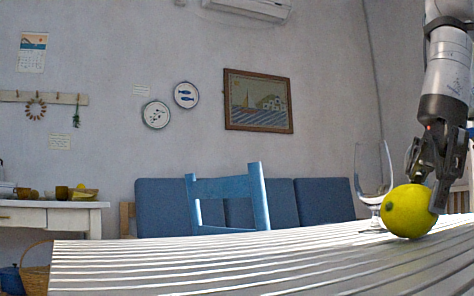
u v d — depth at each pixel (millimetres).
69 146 2218
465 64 413
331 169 3168
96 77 2361
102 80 2378
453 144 374
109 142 2345
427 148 450
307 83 3186
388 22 3457
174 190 2327
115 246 507
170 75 2611
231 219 2445
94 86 2347
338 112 3308
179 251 455
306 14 3323
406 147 3265
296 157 3011
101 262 359
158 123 2511
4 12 2086
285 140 2984
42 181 2107
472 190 2036
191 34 2736
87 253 427
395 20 3369
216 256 409
